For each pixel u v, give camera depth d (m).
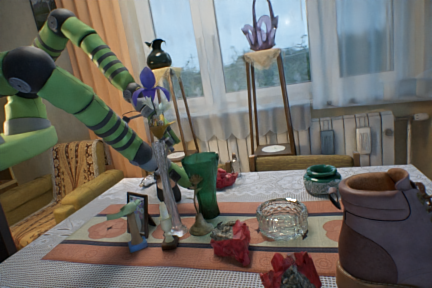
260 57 1.775
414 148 2.058
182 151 2.361
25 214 2.289
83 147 2.409
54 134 1.242
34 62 0.606
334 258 0.609
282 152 1.906
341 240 0.507
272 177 1.110
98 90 2.423
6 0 2.650
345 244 0.497
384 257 0.463
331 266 0.587
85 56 2.415
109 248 0.788
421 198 0.434
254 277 0.593
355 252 0.484
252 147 1.922
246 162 2.329
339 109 2.125
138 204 0.747
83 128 2.799
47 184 2.490
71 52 2.434
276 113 2.144
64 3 2.290
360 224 0.471
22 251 0.852
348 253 0.493
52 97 0.653
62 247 0.834
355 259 0.486
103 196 1.197
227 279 0.602
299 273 0.491
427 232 0.440
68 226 0.969
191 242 0.754
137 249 0.752
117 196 1.171
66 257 0.778
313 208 0.827
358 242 0.478
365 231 0.469
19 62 0.595
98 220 0.973
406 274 0.463
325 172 0.942
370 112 2.074
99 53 1.002
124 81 1.005
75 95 0.669
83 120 0.718
